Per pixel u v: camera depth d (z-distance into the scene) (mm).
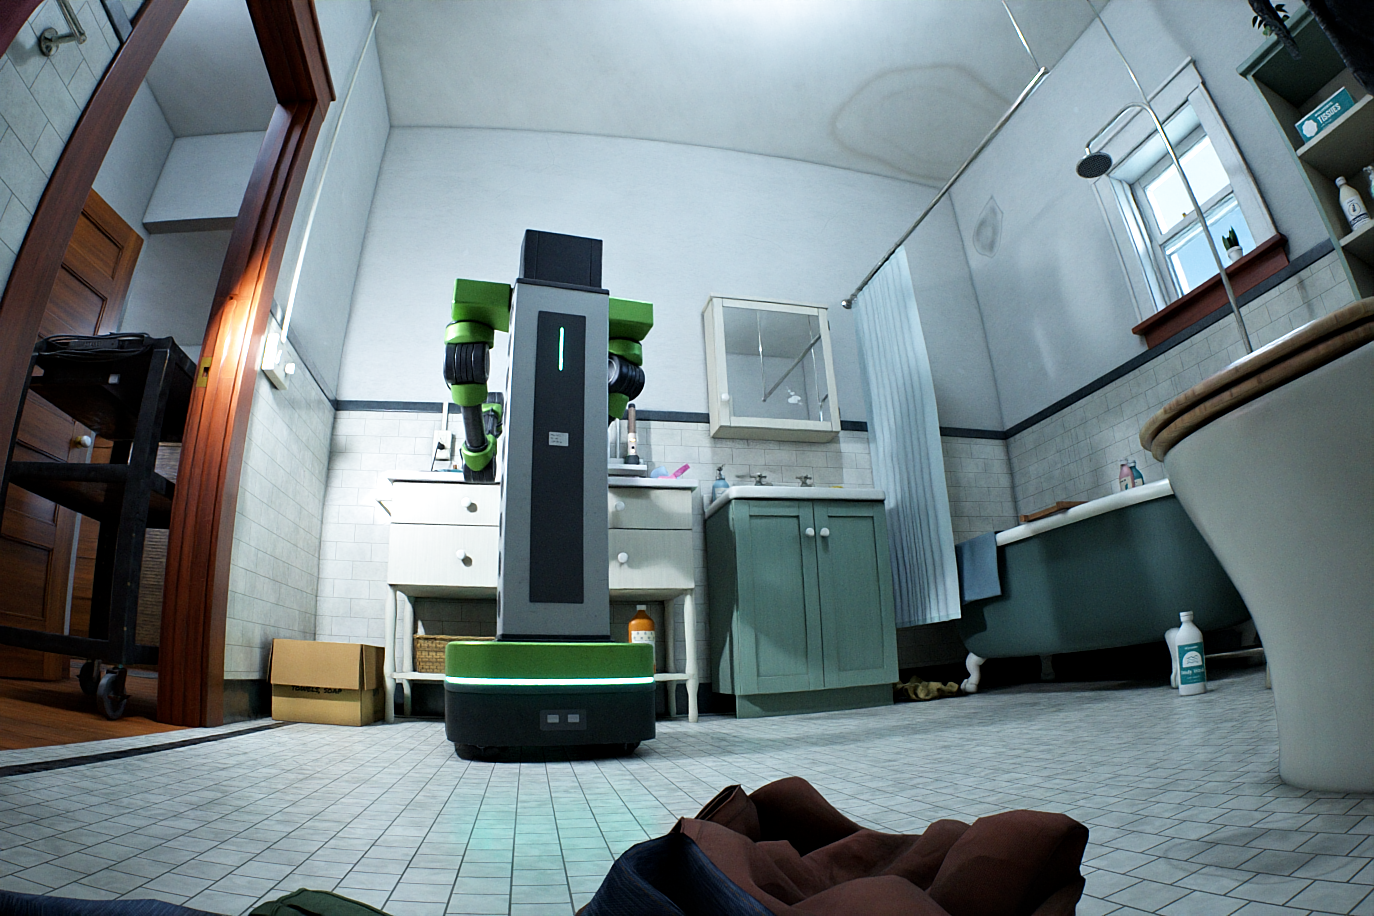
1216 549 614
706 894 216
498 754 1379
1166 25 2000
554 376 1649
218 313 1726
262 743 1304
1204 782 592
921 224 3680
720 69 2971
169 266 4096
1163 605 1623
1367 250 1213
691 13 2635
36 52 641
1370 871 242
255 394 1836
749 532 2492
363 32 2411
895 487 2847
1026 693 2238
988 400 3410
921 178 3729
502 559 1494
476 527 2277
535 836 722
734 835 382
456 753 1431
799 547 2522
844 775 1060
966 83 2954
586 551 1559
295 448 2231
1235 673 1567
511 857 629
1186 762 709
